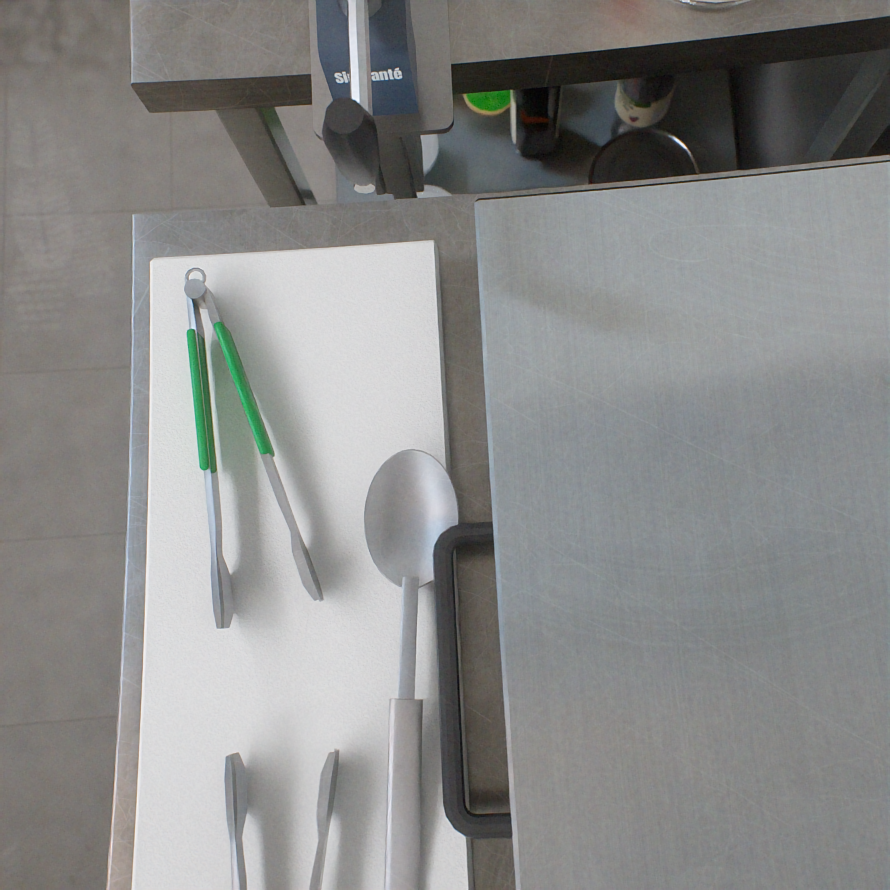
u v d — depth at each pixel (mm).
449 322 687
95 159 1736
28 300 1683
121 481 1604
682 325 618
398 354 662
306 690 615
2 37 1794
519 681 574
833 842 548
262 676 619
